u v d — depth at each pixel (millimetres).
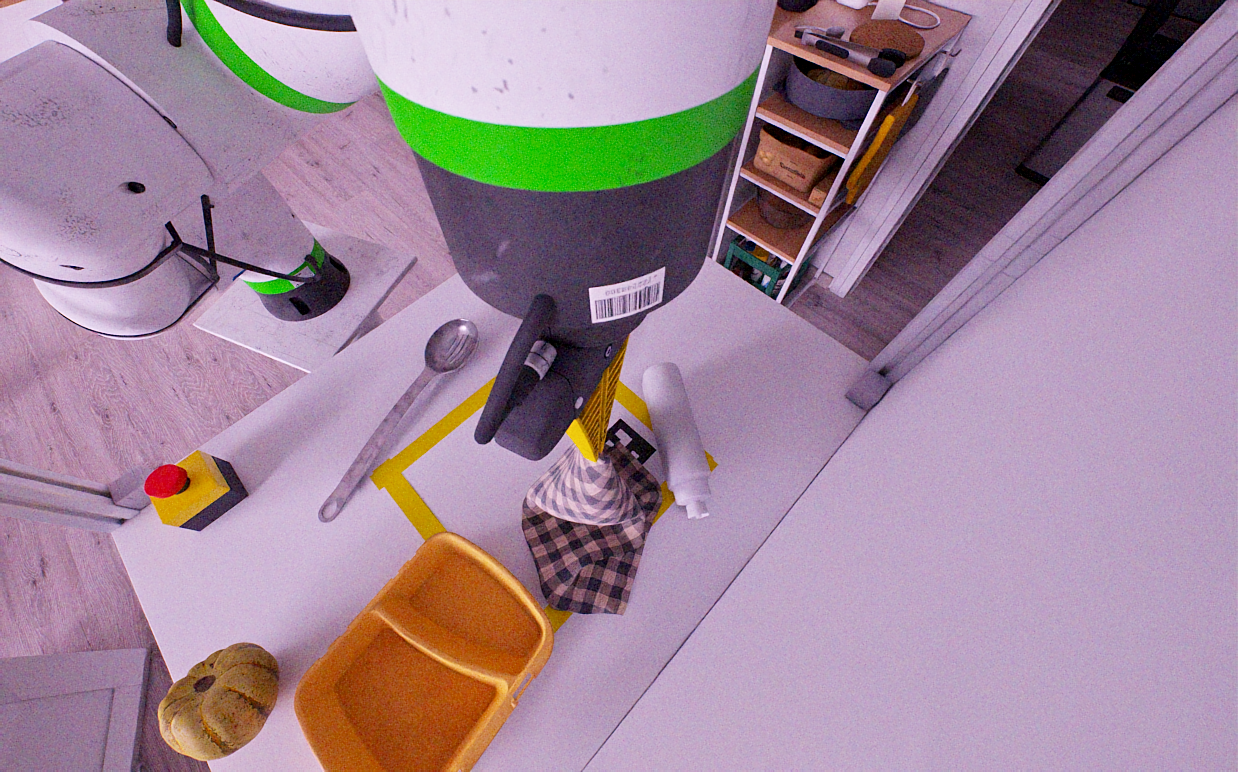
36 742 944
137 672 1171
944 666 118
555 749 455
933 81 1020
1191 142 274
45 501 493
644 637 501
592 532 542
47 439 1544
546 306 133
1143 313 167
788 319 704
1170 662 73
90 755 1025
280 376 1642
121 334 545
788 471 587
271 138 353
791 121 1060
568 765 449
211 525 574
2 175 247
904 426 366
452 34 78
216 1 252
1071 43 2585
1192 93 286
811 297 1750
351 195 2115
